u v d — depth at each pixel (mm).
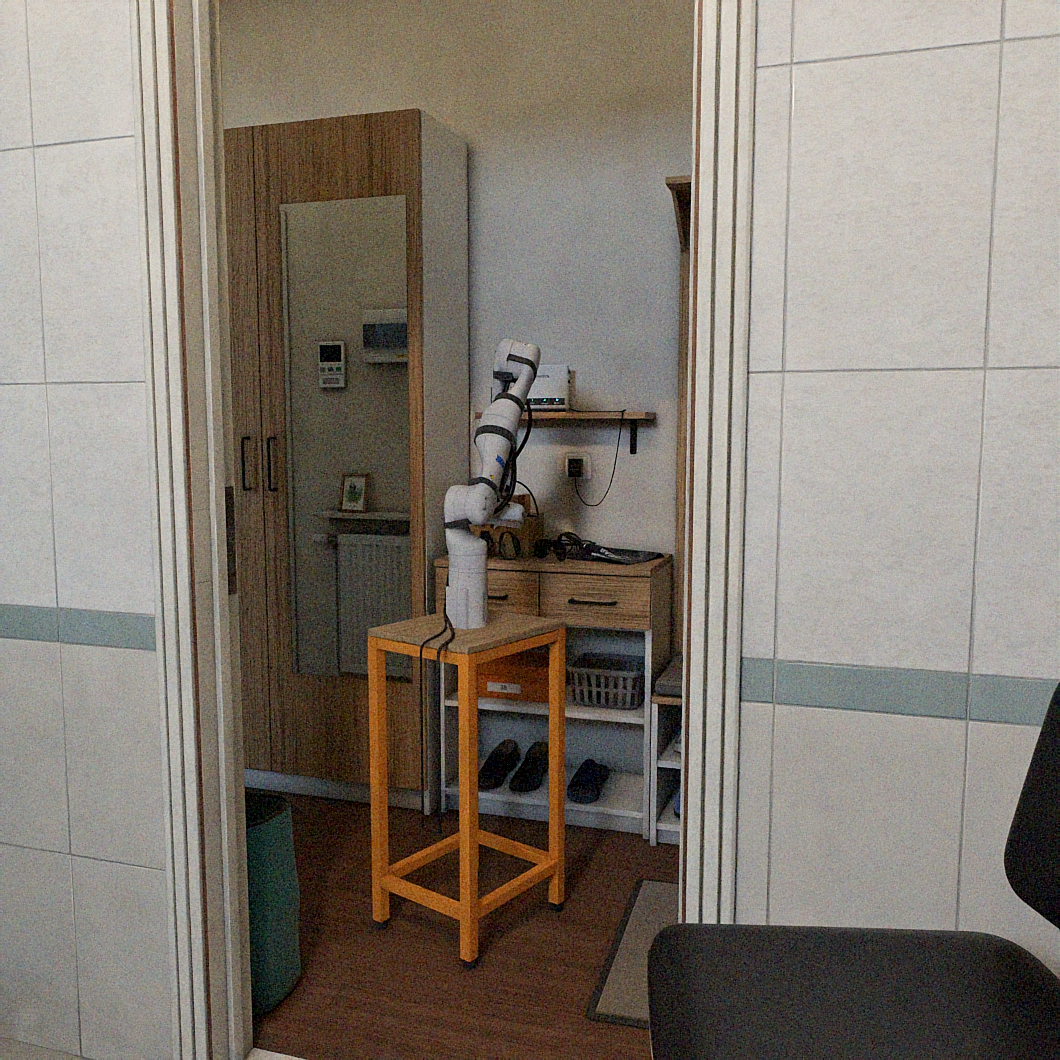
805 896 1395
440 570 2926
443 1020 1970
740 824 1414
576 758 3209
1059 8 1187
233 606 1767
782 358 1329
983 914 1323
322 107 3274
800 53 1282
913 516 1298
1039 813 1123
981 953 1107
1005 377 1247
